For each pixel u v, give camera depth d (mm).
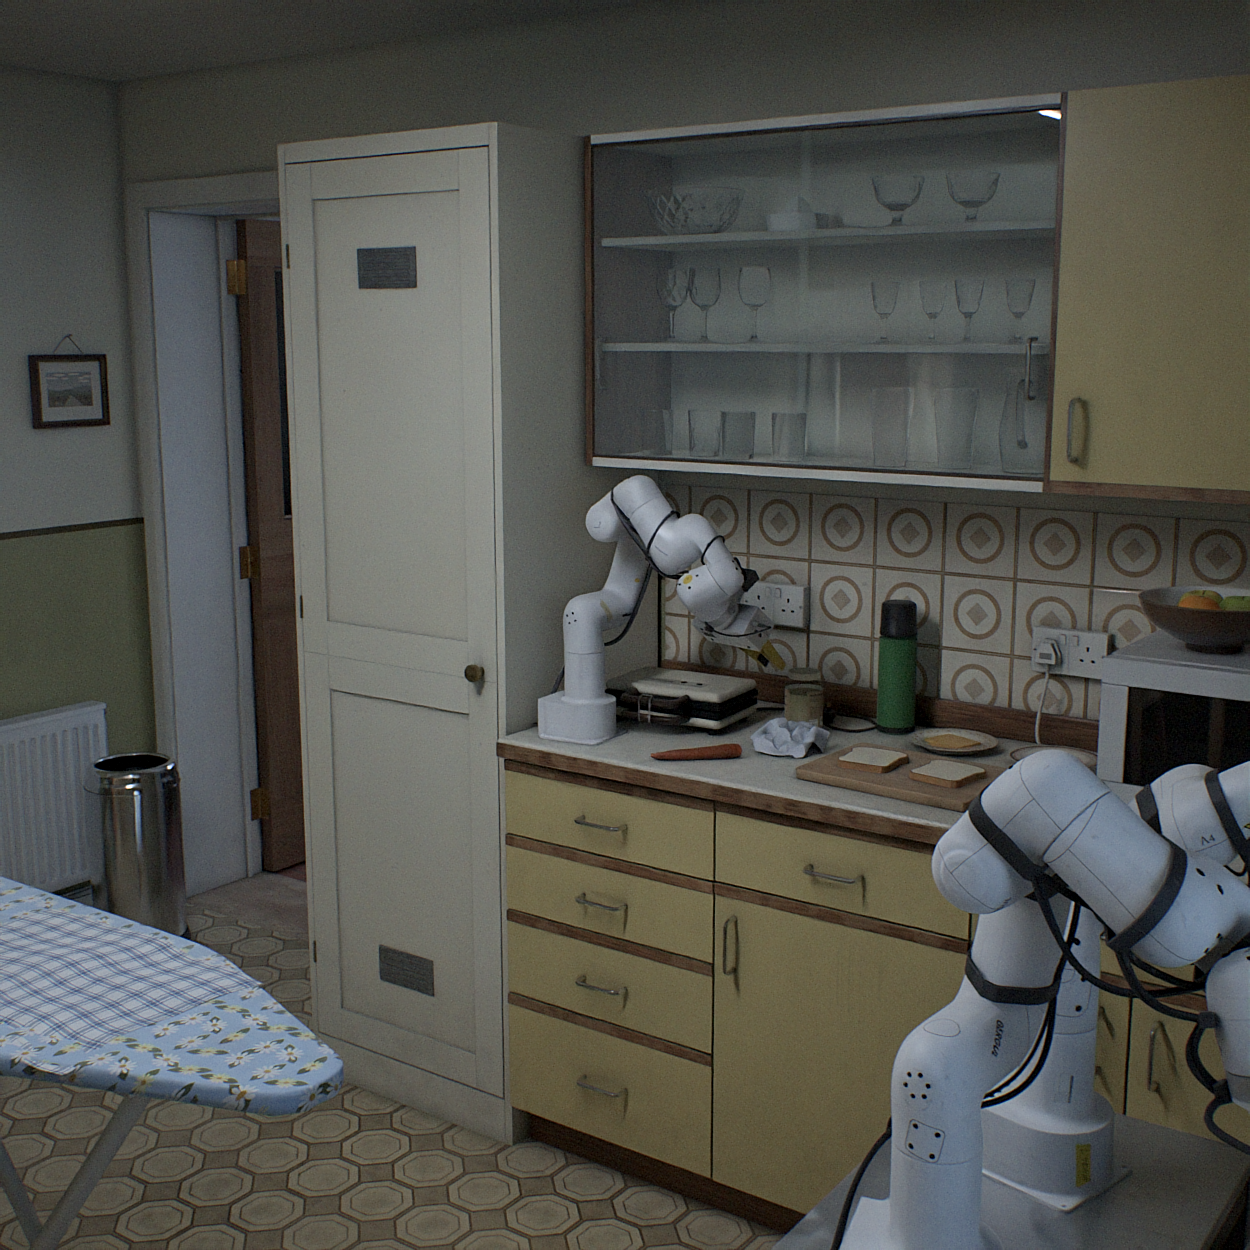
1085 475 2627
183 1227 3010
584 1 3339
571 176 3135
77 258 4349
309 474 3367
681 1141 3011
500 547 3085
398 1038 3465
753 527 3386
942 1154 1359
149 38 3753
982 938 1452
